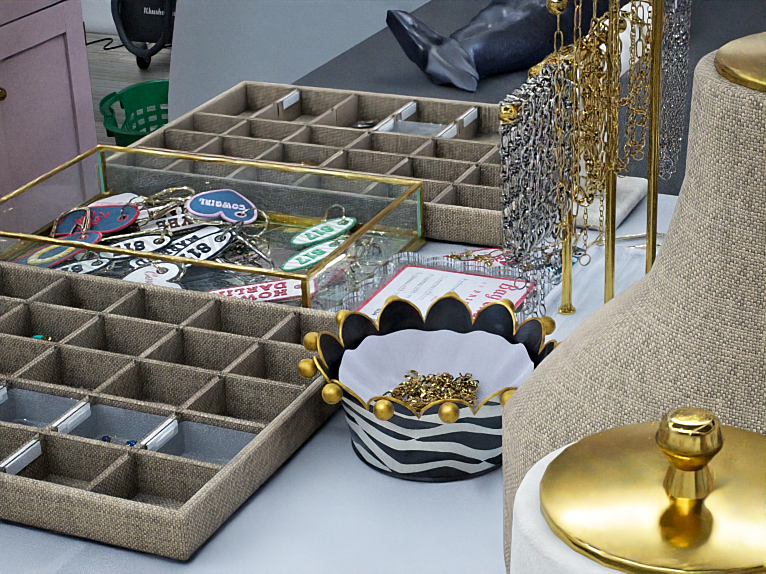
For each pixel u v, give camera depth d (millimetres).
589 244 1162
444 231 1178
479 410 844
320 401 923
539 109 906
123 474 850
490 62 1558
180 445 901
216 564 810
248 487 855
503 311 939
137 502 808
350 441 920
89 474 878
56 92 3229
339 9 2237
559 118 939
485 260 1134
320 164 1270
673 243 497
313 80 1591
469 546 815
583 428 514
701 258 482
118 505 809
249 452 852
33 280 1097
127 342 1021
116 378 943
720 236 475
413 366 938
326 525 839
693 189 485
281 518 847
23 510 839
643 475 376
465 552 810
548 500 369
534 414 533
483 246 1179
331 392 850
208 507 818
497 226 1158
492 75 1582
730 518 358
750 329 473
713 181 474
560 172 904
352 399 858
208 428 893
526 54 1569
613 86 893
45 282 1094
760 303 470
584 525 359
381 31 1753
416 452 863
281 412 929
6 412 942
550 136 944
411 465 870
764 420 476
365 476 883
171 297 1053
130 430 918
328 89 1453
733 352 478
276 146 1319
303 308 1016
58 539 837
